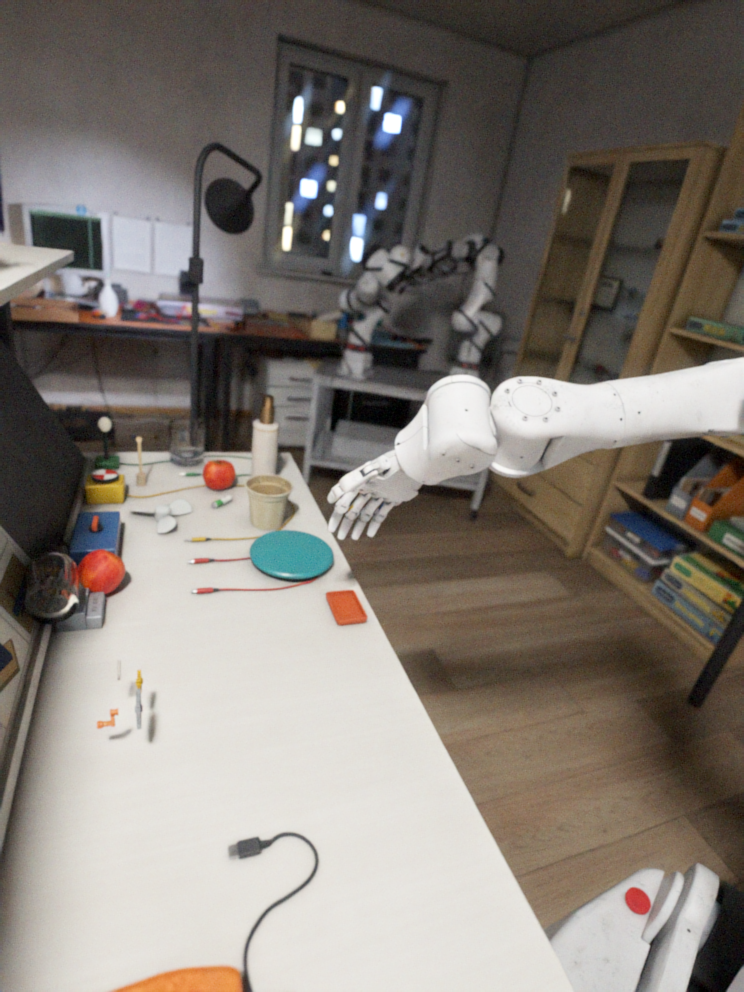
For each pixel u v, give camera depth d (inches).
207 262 130.73
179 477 47.00
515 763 59.73
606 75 110.51
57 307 102.69
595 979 29.21
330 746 24.72
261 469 46.73
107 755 22.51
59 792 20.71
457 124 135.10
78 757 22.20
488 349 146.36
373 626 32.94
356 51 120.55
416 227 148.55
